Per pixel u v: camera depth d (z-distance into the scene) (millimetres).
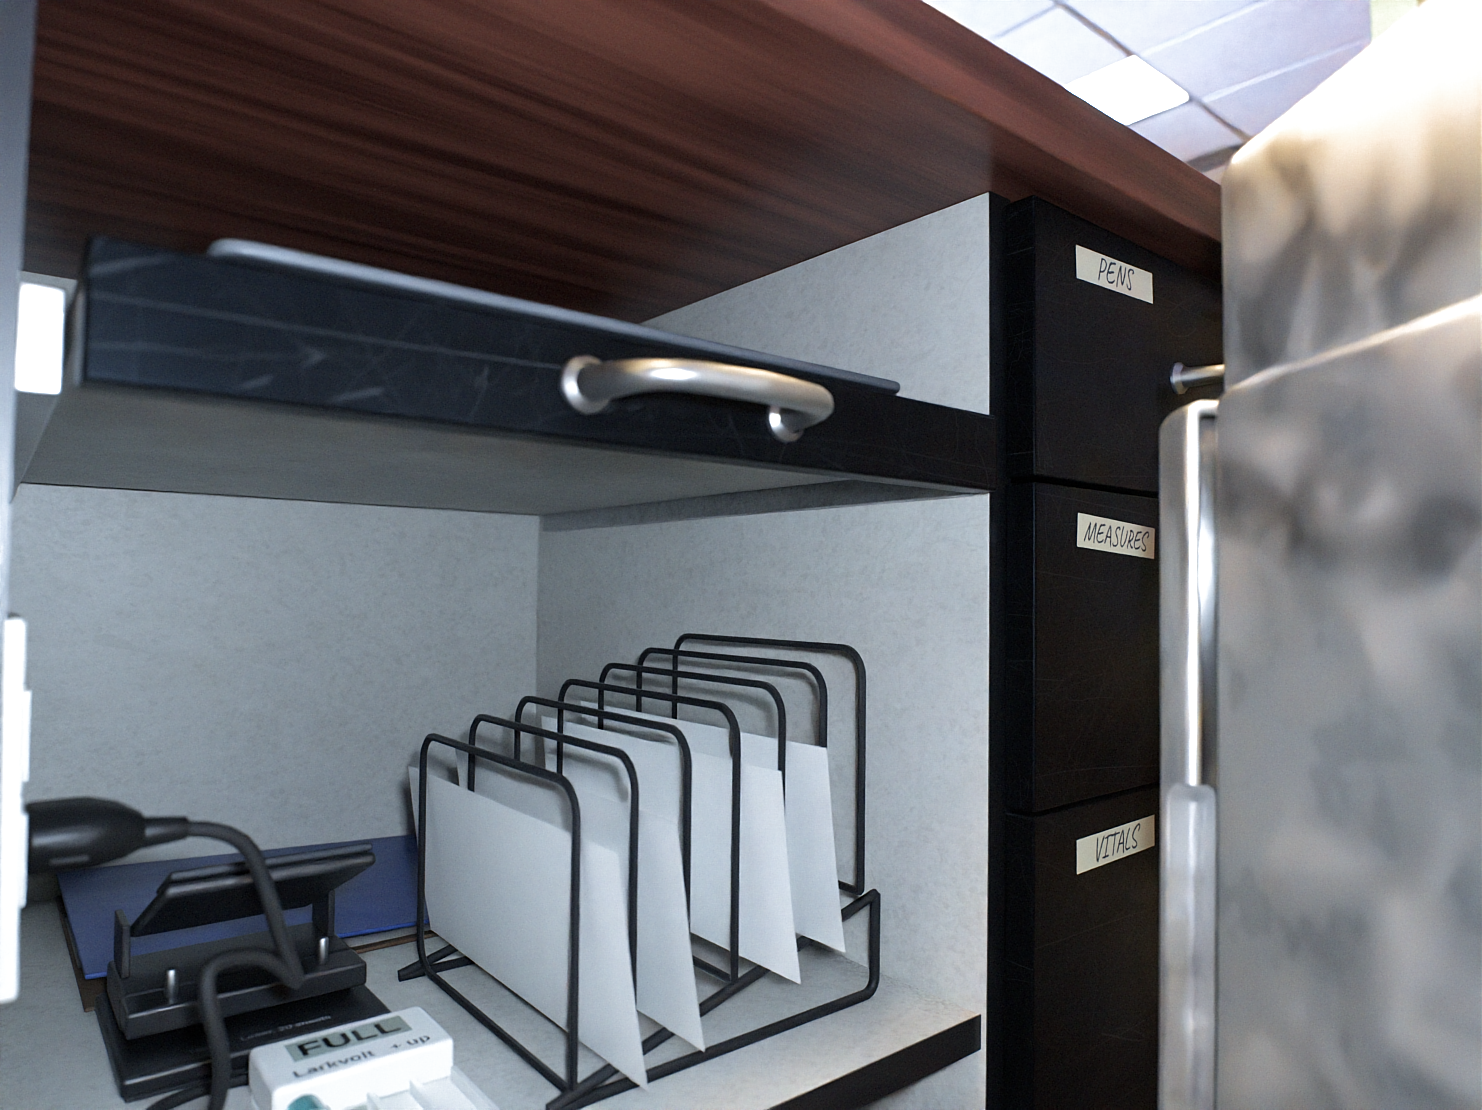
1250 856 303
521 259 641
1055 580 519
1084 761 534
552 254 631
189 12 362
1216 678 348
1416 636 235
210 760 738
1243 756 309
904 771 557
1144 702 578
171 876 407
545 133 462
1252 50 4238
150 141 470
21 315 258
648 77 410
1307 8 3917
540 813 514
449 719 862
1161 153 549
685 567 733
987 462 490
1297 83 4505
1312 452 276
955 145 469
